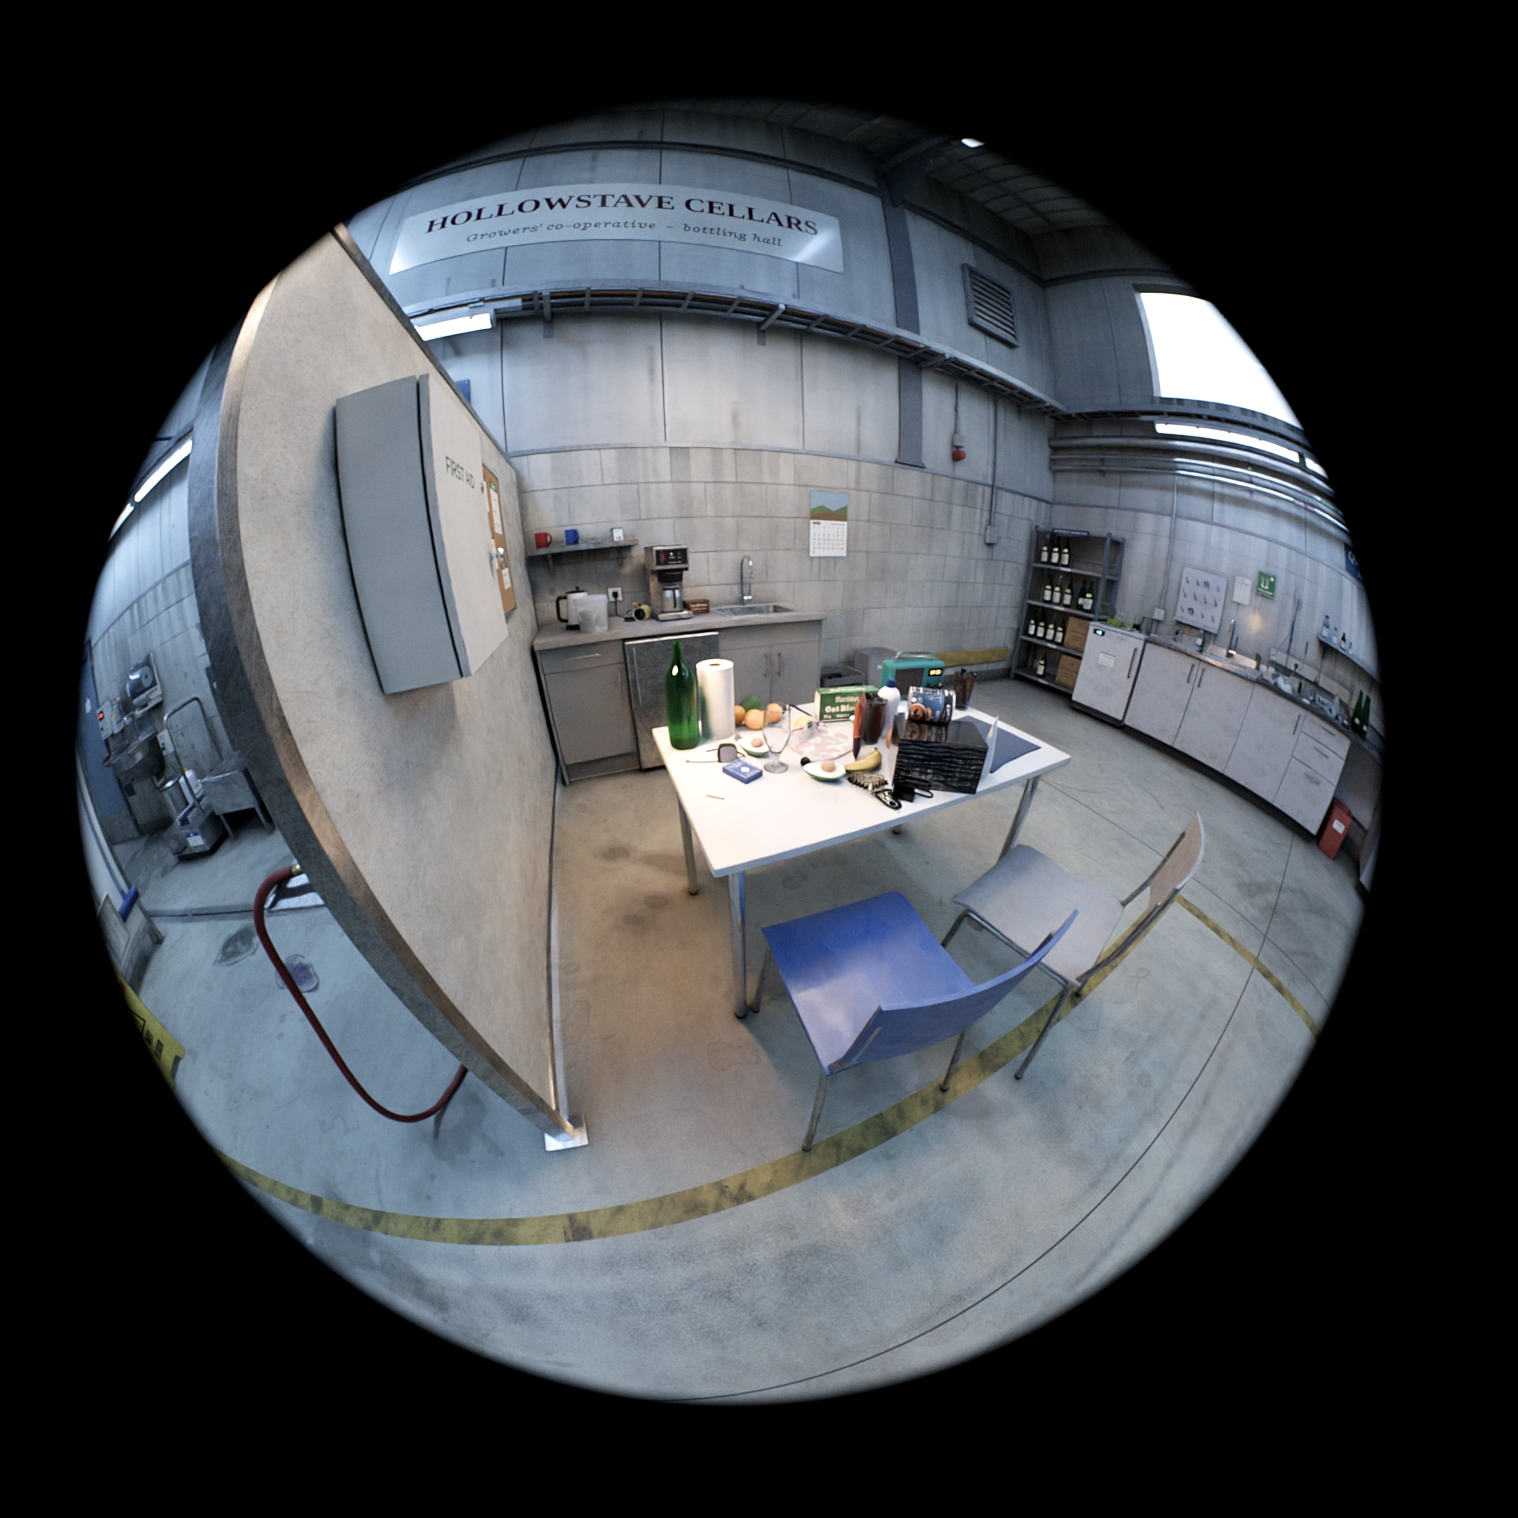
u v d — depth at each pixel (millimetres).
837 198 1565
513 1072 657
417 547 471
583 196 1220
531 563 2351
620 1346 314
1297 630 1394
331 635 405
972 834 1915
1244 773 1809
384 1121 742
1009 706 3458
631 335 1894
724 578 2807
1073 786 2226
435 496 451
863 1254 546
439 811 692
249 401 162
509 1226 577
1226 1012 756
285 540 295
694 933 1490
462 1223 547
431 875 603
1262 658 1800
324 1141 596
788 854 826
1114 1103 704
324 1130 629
